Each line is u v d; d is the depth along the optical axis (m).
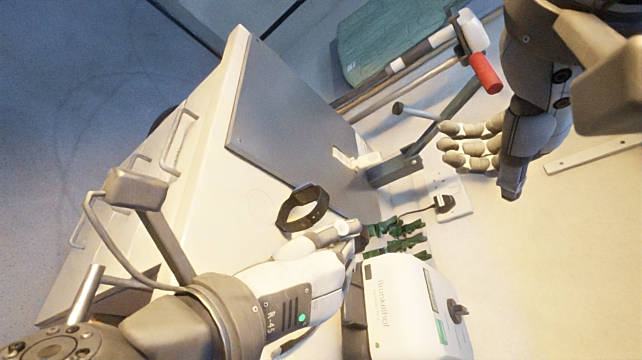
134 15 1.550
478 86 0.502
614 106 0.068
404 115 0.997
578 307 0.515
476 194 0.719
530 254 0.594
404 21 1.075
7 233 0.846
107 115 1.217
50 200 0.954
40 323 0.696
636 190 0.532
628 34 0.108
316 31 1.800
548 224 0.596
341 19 1.645
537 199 0.629
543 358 0.515
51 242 0.914
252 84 0.501
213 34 1.900
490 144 0.229
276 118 0.516
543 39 0.122
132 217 0.562
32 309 0.823
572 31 0.099
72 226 0.972
